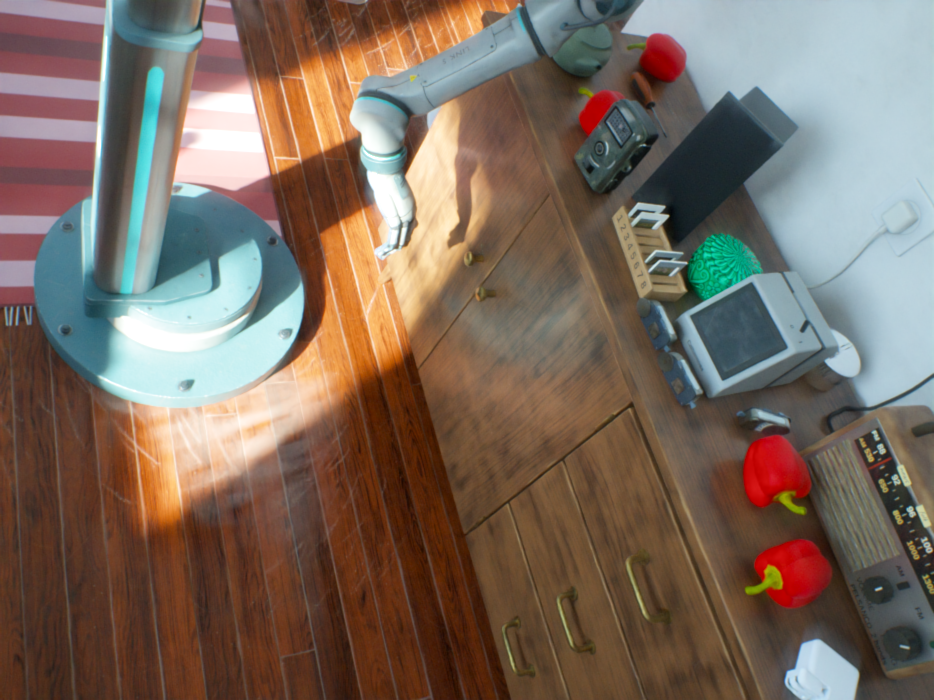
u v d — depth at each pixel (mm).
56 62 1945
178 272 1614
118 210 1341
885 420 1011
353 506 1691
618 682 1178
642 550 1113
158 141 1227
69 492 1484
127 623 1416
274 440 1694
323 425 1755
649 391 1104
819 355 1125
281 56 2270
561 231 1248
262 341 1738
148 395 1583
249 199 1971
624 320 1154
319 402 1779
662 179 1248
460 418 1564
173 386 1608
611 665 1190
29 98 1864
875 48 1249
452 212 1553
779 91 1408
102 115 1258
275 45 2282
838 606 1048
